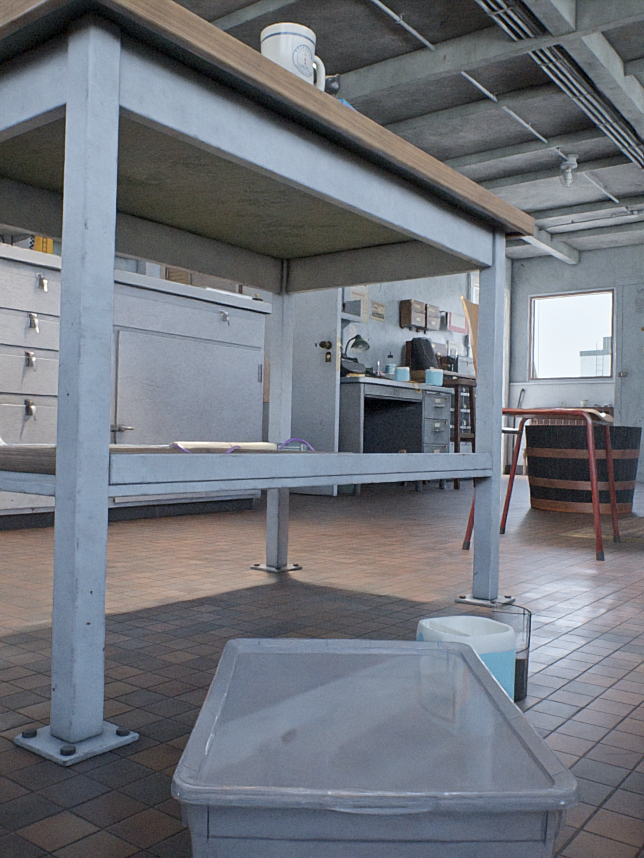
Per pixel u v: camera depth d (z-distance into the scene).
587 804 0.763
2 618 1.471
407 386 5.200
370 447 5.681
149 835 0.686
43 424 2.846
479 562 1.719
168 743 0.894
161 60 0.963
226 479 1.052
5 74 0.993
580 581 2.011
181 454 0.989
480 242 1.667
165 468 0.966
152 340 3.240
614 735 0.947
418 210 1.460
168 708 1.009
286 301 2.089
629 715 1.019
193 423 3.429
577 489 4.001
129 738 0.889
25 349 2.794
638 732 0.958
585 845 0.684
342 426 4.906
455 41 3.879
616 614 1.627
